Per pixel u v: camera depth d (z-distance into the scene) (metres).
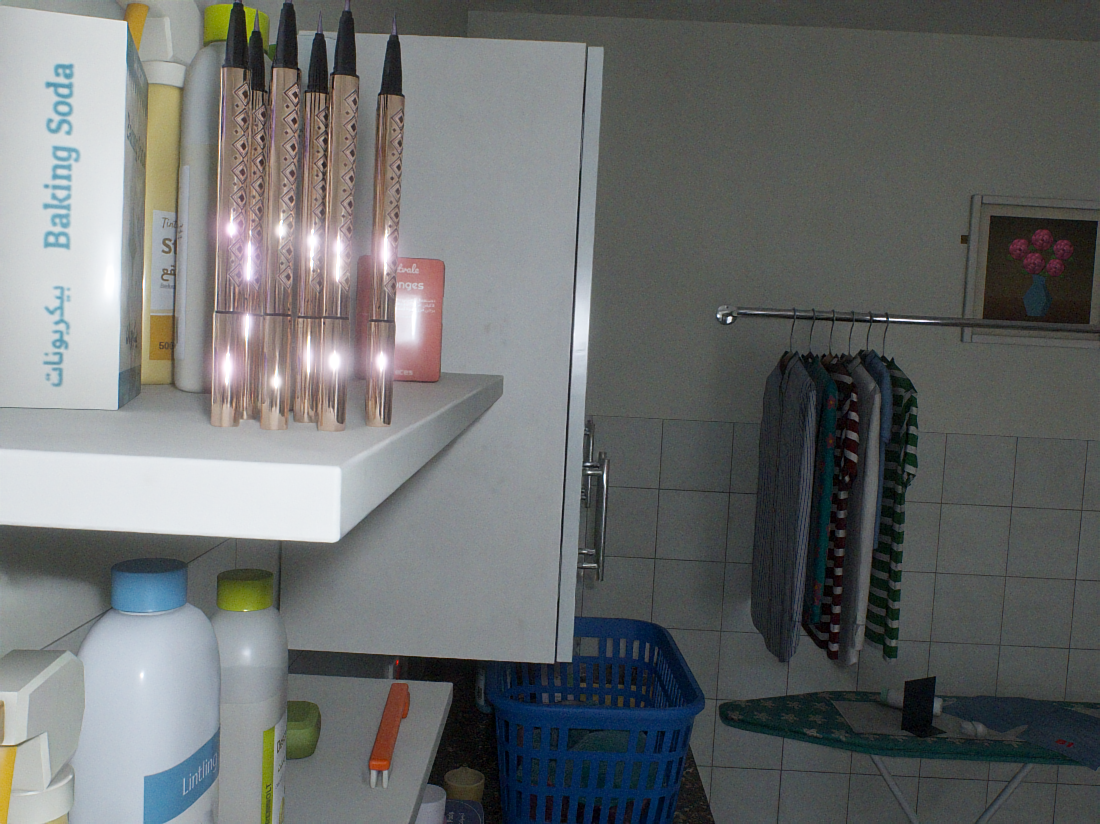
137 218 0.472
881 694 2.610
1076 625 2.806
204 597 0.866
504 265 1.075
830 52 2.711
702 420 2.784
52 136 0.396
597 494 1.434
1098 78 2.705
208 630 0.531
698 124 2.730
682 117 2.729
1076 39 2.689
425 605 1.101
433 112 1.065
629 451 2.793
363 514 0.310
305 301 0.395
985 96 2.713
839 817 2.853
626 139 2.735
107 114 0.402
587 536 2.810
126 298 0.433
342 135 0.362
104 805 0.480
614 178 2.743
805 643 2.821
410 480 1.092
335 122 0.362
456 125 1.066
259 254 0.398
